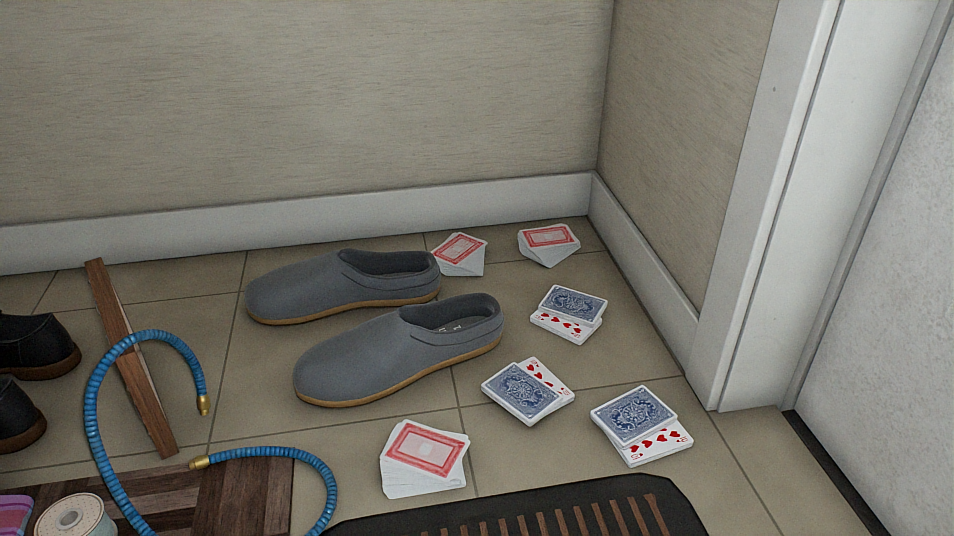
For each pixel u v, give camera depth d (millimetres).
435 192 1110
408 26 954
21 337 890
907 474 631
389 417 803
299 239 1115
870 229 642
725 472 733
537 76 1035
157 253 1082
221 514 692
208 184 1040
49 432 789
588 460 748
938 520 599
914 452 619
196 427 793
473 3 952
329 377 797
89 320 962
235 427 793
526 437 776
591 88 1063
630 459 738
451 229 1161
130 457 757
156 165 1007
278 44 936
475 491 715
